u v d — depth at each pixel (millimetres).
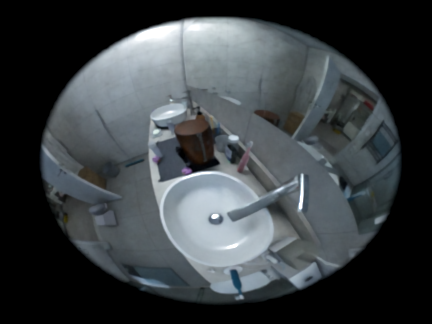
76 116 361
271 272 290
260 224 304
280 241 277
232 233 321
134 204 1043
